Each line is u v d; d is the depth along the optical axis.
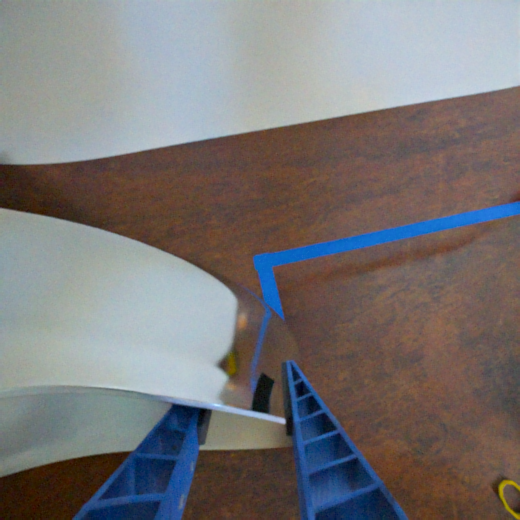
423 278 0.420
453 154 0.488
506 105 0.528
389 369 0.380
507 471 0.354
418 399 0.371
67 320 0.086
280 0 0.318
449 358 0.389
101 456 0.335
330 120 0.493
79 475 0.330
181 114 0.414
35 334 0.081
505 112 0.523
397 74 0.448
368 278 0.415
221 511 0.325
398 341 0.391
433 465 0.350
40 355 0.078
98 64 0.335
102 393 0.079
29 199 0.419
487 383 0.382
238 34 0.337
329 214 0.441
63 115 0.378
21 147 0.411
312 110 0.470
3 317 0.081
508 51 0.466
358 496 0.071
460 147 0.493
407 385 0.376
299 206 0.442
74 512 0.324
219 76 0.377
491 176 0.479
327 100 0.459
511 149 0.499
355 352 0.384
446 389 0.377
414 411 0.367
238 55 0.359
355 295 0.406
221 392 0.101
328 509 0.068
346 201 0.450
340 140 0.482
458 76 0.483
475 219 0.453
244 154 0.463
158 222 0.421
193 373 0.098
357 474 0.083
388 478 0.343
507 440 0.364
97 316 0.090
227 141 0.468
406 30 0.386
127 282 0.102
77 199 0.423
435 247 0.436
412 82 0.470
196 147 0.461
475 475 0.350
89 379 0.078
